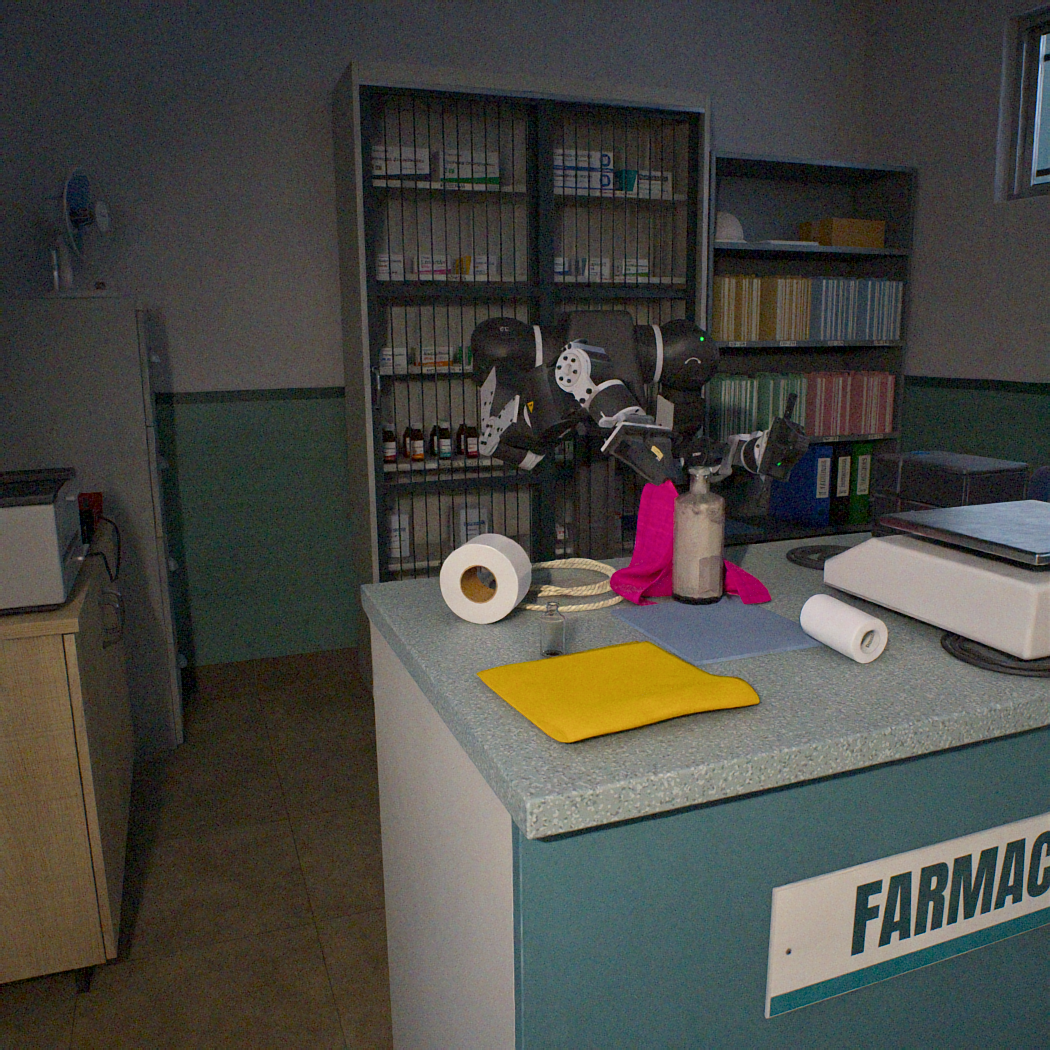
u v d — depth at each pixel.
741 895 0.727
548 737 0.702
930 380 3.464
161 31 2.752
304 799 2.436
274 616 3.218
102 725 1.842
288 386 3.088
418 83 2.691
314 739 2.805
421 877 0.972
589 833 0.664
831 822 0.746
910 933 0.801
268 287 3.005
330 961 1.790
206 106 2.837
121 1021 1.624
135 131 2.780
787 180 3.573
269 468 3.117
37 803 1.583
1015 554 0.823
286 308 3.038
